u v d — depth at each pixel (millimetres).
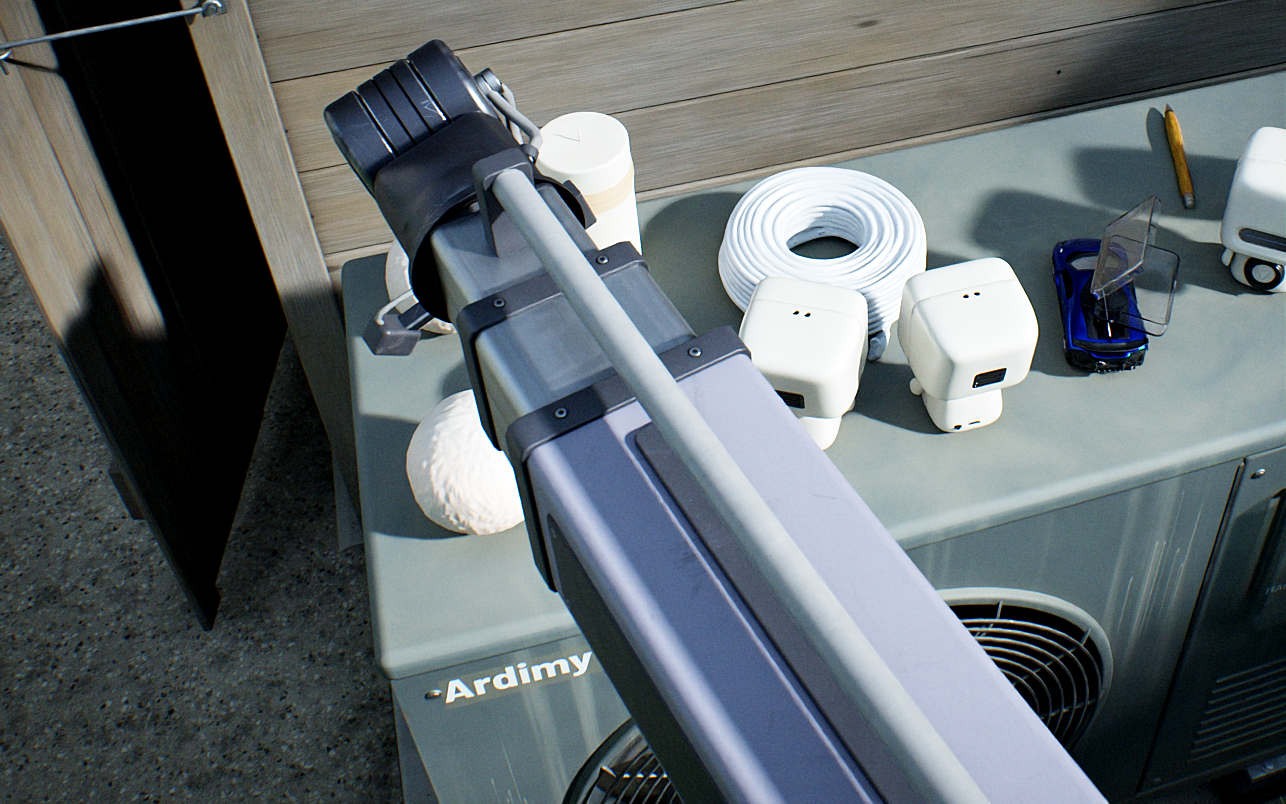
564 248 560
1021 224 1305
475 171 597
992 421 1122
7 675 1717
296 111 1459
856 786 425
